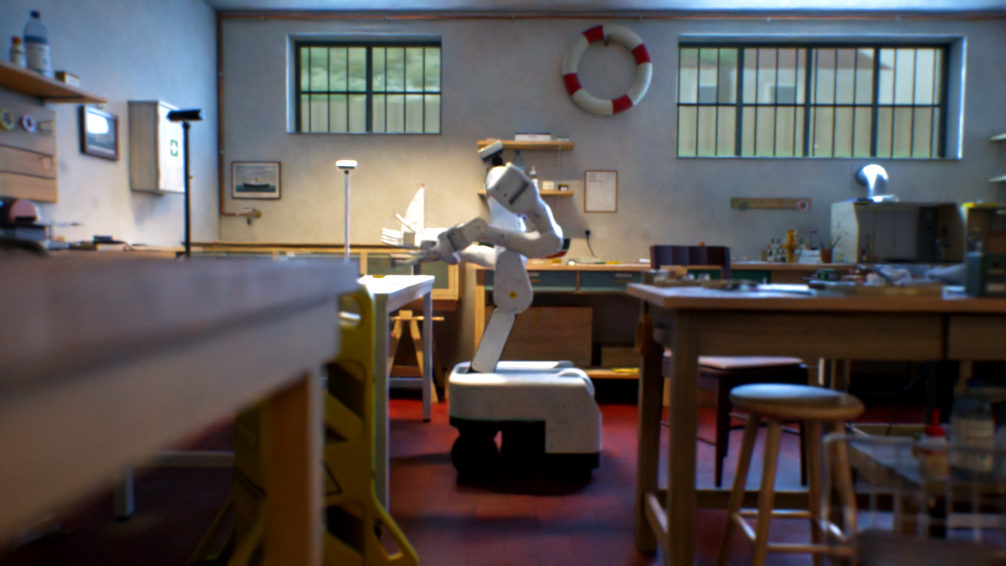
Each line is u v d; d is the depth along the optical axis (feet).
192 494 8.322
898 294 5.185
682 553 5.423
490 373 9.534
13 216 7.598
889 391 15.044
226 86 15.166
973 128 14.819
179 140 12.493
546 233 8.807
